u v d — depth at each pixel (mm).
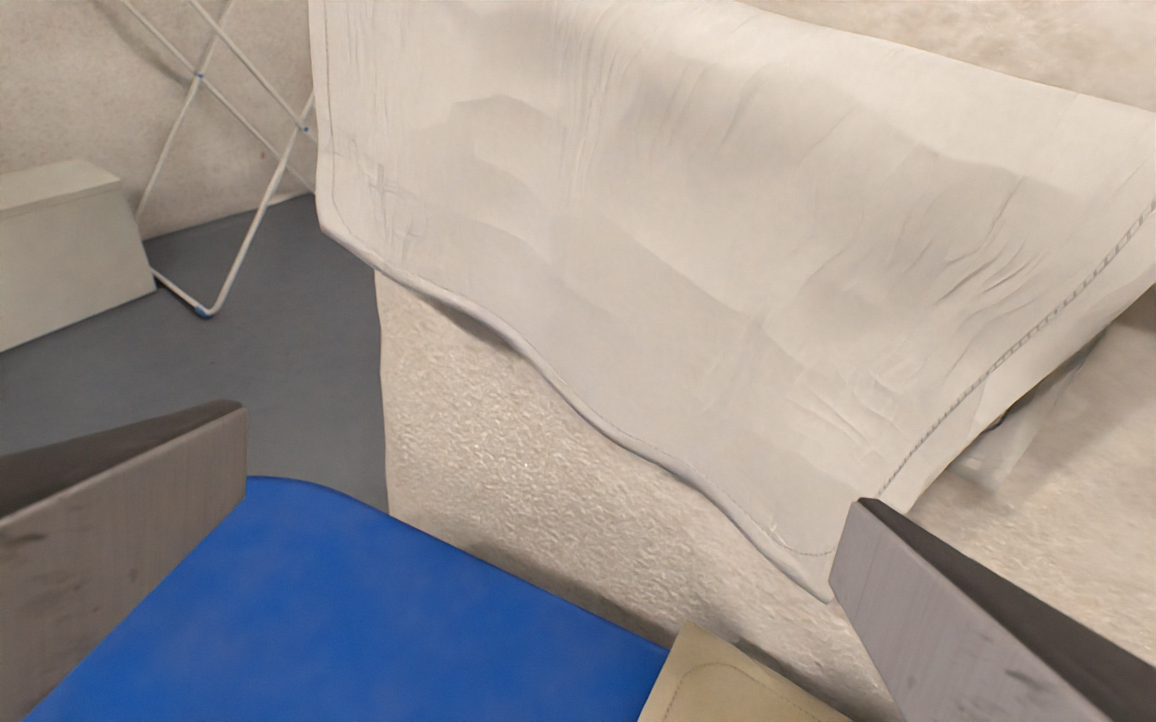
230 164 2231
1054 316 174
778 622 406
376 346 1862
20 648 56
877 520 89
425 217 320
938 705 70
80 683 288
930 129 171
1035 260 170
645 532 449
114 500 65
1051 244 167
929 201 178
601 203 243
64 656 62
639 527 450
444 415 535
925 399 209
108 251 1734
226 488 89
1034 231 168
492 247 311
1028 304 177
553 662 329
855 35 186
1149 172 153
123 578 69
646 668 334
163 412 1543
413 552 367
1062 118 160
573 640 340
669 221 227
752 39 189
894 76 175
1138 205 155
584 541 497
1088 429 249
